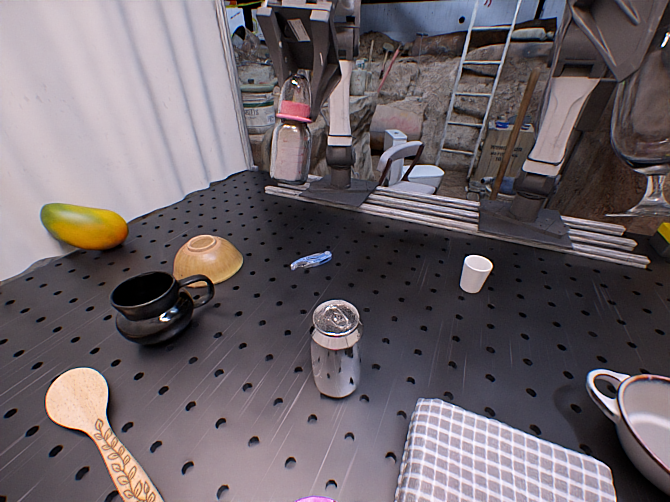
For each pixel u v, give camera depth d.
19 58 0.515
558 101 0.493
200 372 0.402
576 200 1.620
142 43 0.699
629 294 0.532
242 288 0.547
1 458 0.317
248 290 0.543
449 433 0.275
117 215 0.648
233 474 0.304
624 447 0.304
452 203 0.837
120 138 0.701
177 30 0.767
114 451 0.309
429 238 0.696
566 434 0.336
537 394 0.375
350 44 0.609
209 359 0.419
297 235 0.708
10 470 0.307
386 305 0.509
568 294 0.532
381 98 5.210
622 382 0.326
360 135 2.704
